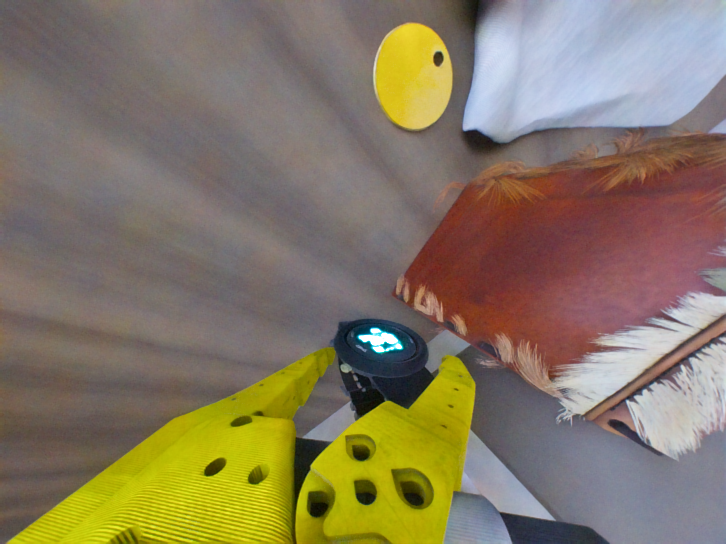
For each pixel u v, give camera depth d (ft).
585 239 0.202
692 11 0.335
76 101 0.192
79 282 0.265
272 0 0.198
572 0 0.265
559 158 0.416
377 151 0.299
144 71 0.195
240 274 0.328
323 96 0.247
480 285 0.276
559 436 0.329
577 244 0.206
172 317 0.328
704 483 0.240
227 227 0.287
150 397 0.396
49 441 0.374
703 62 0.393
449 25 0.251
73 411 0.358
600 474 0.285
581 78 0.334
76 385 0.335
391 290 0.457
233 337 0.386
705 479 0.241
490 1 0.234
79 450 0.407
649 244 0.168
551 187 0.251
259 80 0.223
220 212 0.275
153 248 0.272
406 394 0.261
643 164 0.187
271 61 0.218
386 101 0.267
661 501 0.248
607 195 0.202
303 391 0.264
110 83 0.193
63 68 0.181
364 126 0.277
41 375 0.309
